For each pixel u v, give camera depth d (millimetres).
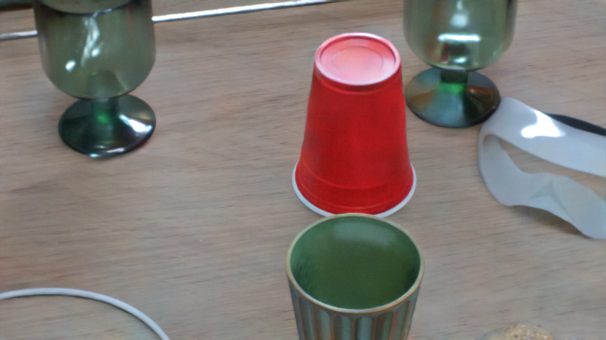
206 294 1003
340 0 1264
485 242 1040
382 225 917
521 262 1025
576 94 1167
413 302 889
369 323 867
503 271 1018
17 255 1032
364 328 872
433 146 1119
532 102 1159
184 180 1091
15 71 1192
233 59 1203
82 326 981
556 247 1036
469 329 978
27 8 1261
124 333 976
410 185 1075
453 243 1040
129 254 1033
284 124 1140
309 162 1053
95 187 1086
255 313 990
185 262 1026
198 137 1129
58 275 1017
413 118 1145
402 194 1066
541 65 1195
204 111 1152
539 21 1241
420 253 893
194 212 1065
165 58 1205
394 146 1035
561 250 1034
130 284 1011
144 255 1032
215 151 1116
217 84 1178
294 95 1167
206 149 1118
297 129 1135
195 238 1045
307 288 927
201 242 1041
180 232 1049
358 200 1048
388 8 1257
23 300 1000
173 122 1142
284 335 974
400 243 912
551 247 1036
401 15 1249
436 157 1110
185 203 1072
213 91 1171
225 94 1168
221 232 1049
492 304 995
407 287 911
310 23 1241
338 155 1028
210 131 1134
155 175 1096
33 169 1101
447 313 989
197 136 1129
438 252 1033
